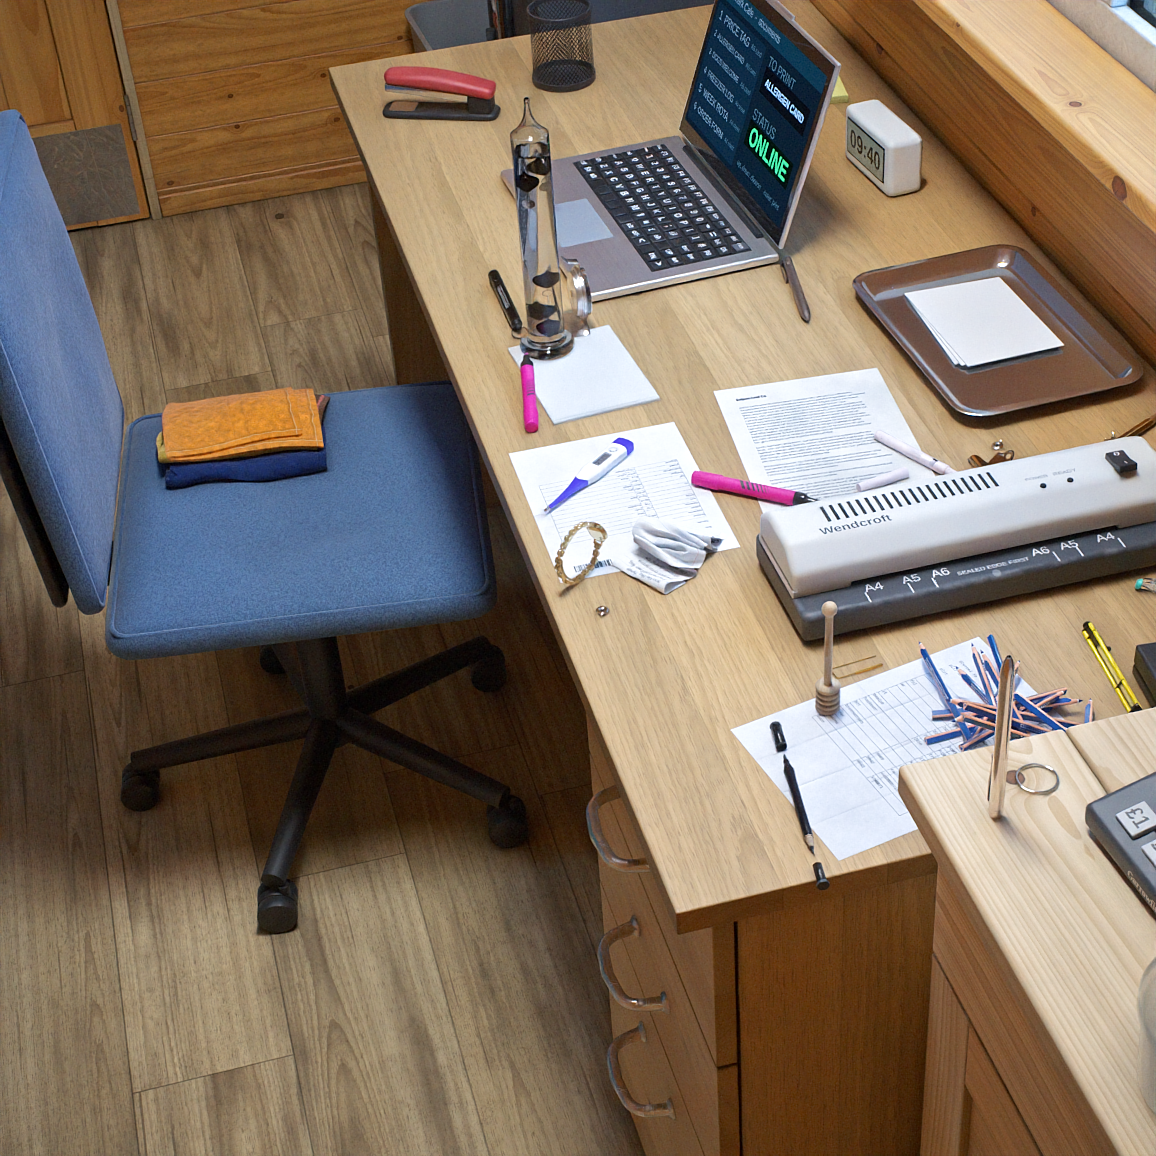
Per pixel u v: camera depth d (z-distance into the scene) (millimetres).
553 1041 2372
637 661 1749
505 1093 2318
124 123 3908
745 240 2285
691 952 1660
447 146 2545
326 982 2464
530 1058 2355
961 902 1380
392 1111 2308
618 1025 2160
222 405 2523
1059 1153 1368
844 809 1594
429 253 2333
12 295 2111
